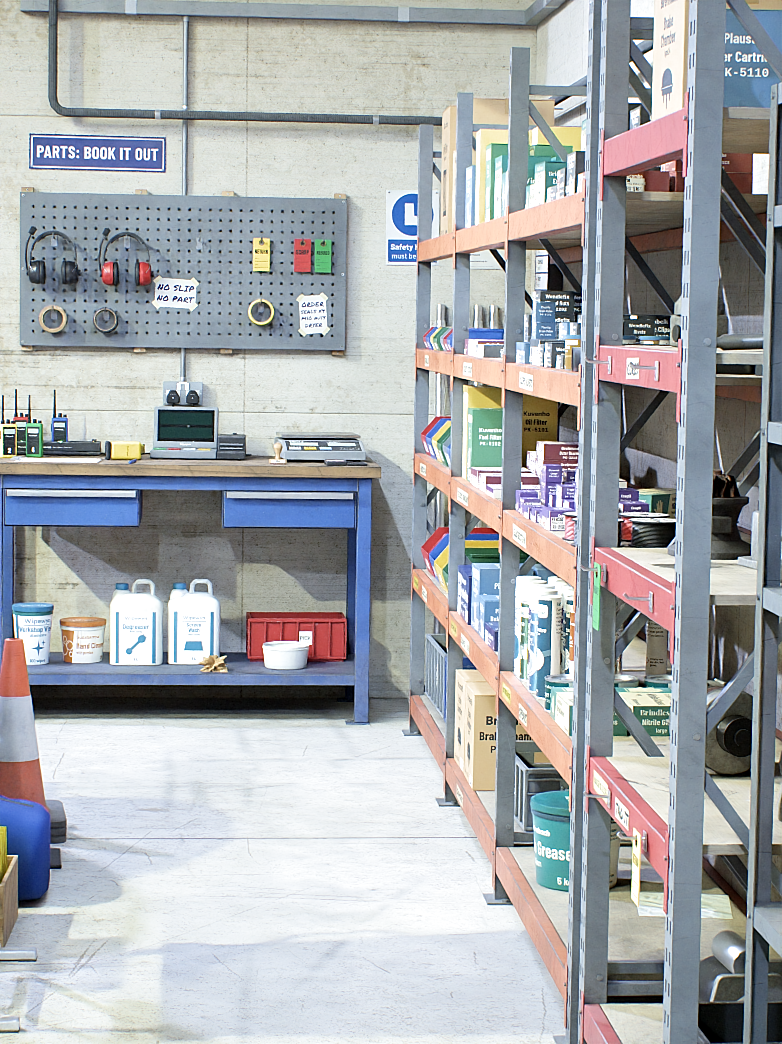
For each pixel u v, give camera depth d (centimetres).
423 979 513.5
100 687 880.4
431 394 881.9
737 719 421.3
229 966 521.2
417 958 530.2
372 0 867.8
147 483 818.5
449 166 768.3
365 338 877.9
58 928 551.0
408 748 787.7
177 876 603.6
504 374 571.0
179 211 863.3
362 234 874.6
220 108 866.3
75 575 876.0
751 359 366.4
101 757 763.0
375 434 881.3
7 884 537.7
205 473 817.0
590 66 451.3
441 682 765.5
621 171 422.3
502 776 580.1
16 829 568.5
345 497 822.4
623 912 519.1
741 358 366.3
